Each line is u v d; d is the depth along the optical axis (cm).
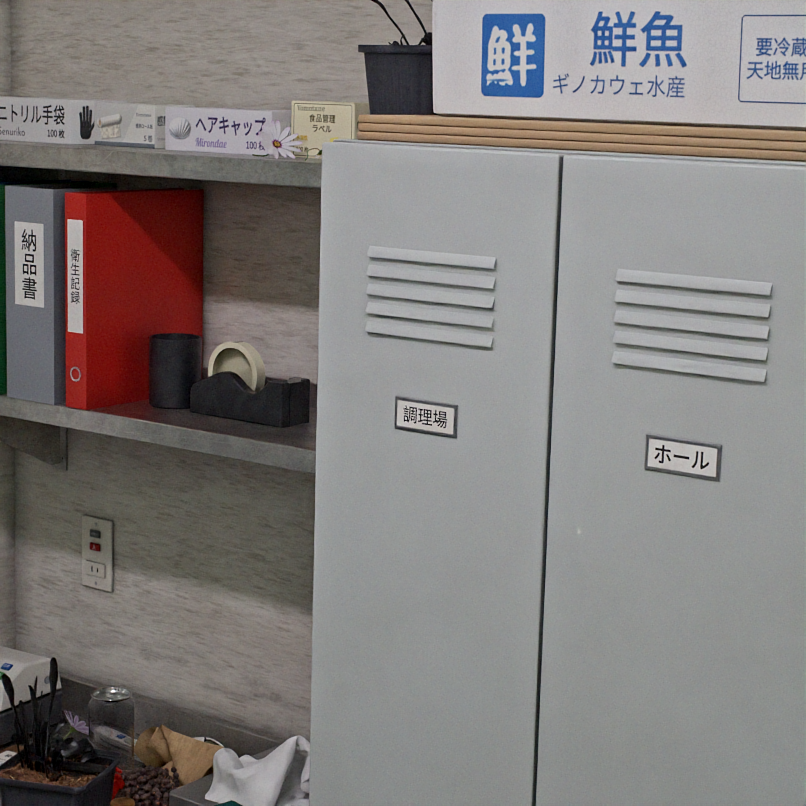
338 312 194.8
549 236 178.0
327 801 204.3
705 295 168.8
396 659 195.9
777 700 169.6
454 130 187.4
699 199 168.0
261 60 263.6
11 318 264.5
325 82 257.2
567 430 179.6
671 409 172.4
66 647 304.0
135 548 291.4
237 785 240.6
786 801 170.3
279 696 276.9
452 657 191.4
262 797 237.5
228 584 280.3
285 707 276.4
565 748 184.4
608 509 177.9
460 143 186.9
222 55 267.9
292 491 270.3
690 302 169.6
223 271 273.0
